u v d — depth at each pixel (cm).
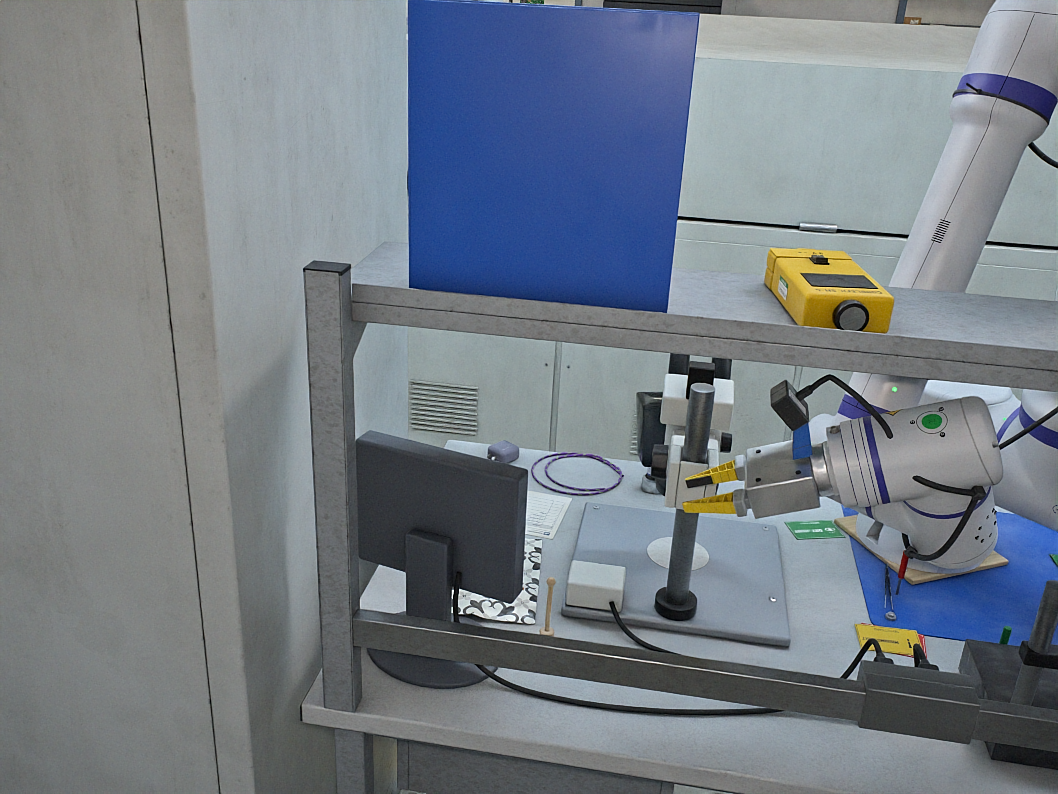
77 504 115.3
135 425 109.6
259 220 111.2
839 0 556.0
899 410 109.9
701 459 129.4
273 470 123.2
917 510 112.1
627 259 97.9
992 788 114.1
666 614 138.0
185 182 97.3
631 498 172.2
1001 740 106.4
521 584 125.3
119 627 121.7
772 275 111.6
